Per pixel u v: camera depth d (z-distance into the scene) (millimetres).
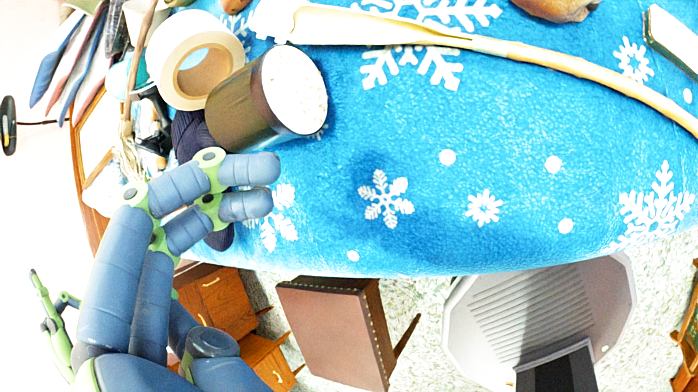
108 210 739
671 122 83
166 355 60
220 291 1129
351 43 201
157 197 79
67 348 131
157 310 66
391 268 254
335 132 249
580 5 93
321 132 256
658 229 104
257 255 356
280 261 334
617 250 139
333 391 1381
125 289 52
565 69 128
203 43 226
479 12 158
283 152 291
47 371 393
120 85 438
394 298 1005
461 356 617
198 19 223
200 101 288
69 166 823
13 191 505
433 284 896
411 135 213
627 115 111
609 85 110
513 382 530
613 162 125
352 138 242
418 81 199
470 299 583
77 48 483
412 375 1025
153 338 58
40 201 651
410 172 219
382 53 209
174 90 244
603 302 380
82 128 734
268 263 351
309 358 709
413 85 202
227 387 53
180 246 91
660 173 97
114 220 63
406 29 187
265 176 100
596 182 136
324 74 241
